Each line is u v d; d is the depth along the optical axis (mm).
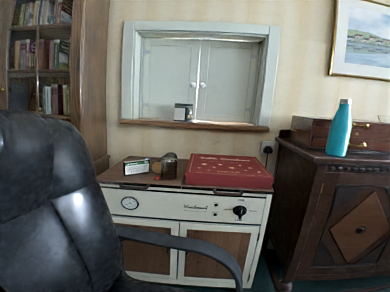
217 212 883
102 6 1041
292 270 906
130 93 1236
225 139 1288
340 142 769
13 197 331
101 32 1081
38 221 384
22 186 343
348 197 821
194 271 956
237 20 1132
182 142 1305
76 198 457
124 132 1308
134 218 914
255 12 1117
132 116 1281
